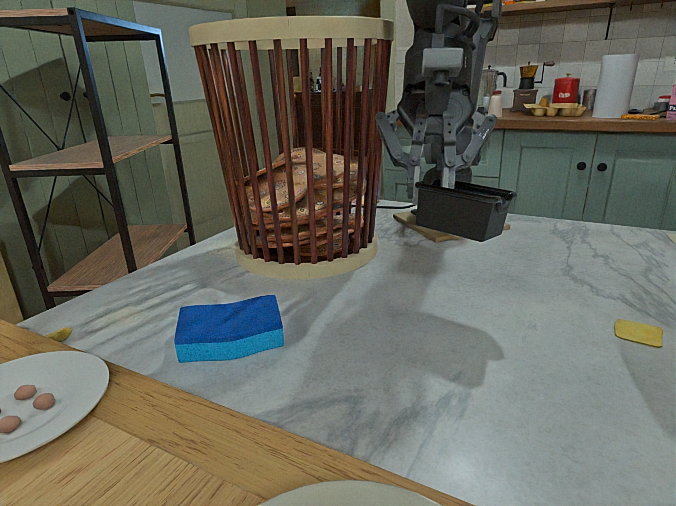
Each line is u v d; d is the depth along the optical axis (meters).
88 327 0.483
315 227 0.556
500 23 2.223
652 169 1.723
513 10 2.003
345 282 0.565
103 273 1.464
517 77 2.269
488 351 0.419
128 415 0.320
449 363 0.404
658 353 0.408
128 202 2.068
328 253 0.578
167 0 2.367
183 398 0.335
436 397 0.362
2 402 0.329
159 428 0.308
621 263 0.592
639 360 0.399
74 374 0.349
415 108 0.490
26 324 0.493
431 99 0.467
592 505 0.270
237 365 0.411
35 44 1.633
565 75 2.169
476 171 2.039
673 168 1.697
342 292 0.540
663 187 1.731
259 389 0.379
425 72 0.432
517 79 2.272
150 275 0.604
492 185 2.027
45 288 1.380
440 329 0.456
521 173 1.958
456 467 0.299
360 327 0.465
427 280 0.563
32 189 1.698
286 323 0.477
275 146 3.414
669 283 0.535
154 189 2.183
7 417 0.302
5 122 1.587
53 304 1.413
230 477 0.268
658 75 2.005
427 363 0.405
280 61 0.465
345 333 0.455
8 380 0.345
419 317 0.480
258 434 0.299
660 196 1.745
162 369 0.409
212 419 0.314
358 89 5.928
